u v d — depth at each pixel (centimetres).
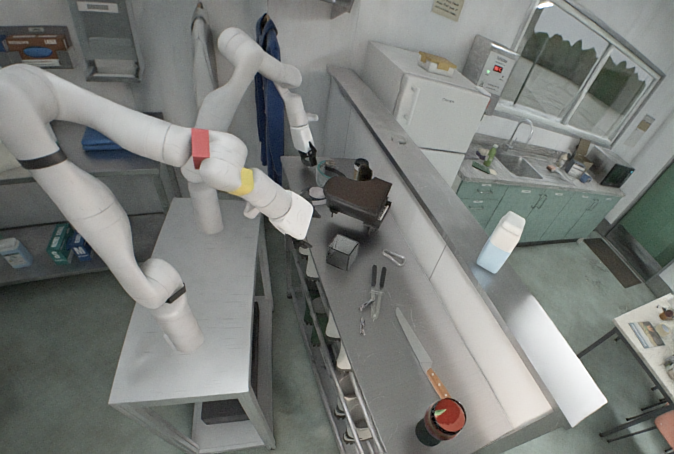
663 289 397.6
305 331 179.1
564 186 271.0
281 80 92.7
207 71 100.4
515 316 82.5
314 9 133.6
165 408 138.8
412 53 166.4
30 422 110.3
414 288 106.6
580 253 396.1
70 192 40.5
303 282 144.2
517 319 82.1
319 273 96.0
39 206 135.4
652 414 187.9
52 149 35.5
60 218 146.6
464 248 92.8
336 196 101.9
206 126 80.0
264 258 154.3
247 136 170.4
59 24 88.8
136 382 73.8
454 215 102.2
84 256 139.2
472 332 98.3
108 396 130.8
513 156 271.7
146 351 79.3
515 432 88.6
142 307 85.8
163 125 42.0
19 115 30.1
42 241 136.7
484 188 228.0
